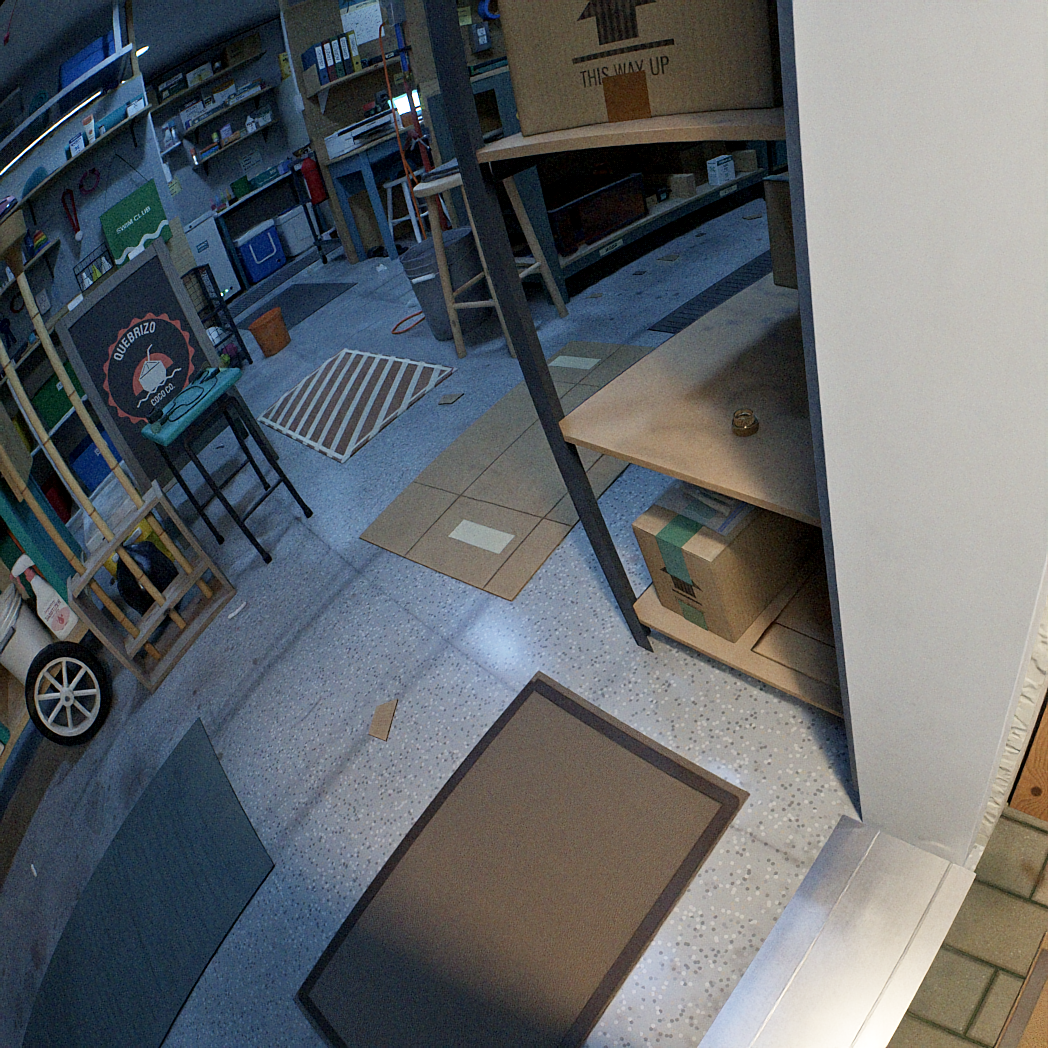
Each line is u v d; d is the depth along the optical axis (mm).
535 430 1516
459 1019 671
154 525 950
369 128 2371
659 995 732
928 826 793
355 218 2843
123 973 537
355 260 2992
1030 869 848
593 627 1120
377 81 2428
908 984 749
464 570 1209
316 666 1054
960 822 739
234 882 733
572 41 390
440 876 806
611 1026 698
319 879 776
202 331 1201
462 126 441
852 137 257
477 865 824
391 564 1235
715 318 918
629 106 433
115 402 984
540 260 1781
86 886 617
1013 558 407
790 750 971
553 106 445
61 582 751
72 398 628
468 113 454
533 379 684
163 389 1133
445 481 1405
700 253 2254
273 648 1080
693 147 2319
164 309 1056
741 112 408
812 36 223
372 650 1083
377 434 1590
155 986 552
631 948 766
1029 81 207
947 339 319
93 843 693
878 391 363
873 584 493
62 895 577
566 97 436
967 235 272
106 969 523
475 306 1693
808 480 669
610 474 1384
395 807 877
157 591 997
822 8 211
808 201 292
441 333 1934
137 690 978
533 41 394
